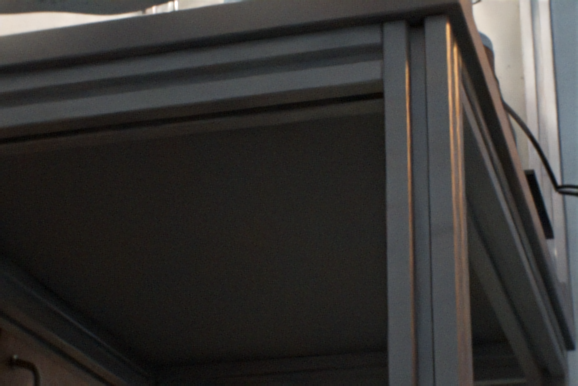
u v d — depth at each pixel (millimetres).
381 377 1681
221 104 979
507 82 1868
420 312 878
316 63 975
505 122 1147
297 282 1467
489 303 1522
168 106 985
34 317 1453
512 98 1858
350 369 1708
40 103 1018
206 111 989
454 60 965
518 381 1641
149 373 1752
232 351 1707
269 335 1643
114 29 1013
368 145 1149
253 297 1515
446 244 880
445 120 915
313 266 1421
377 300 1518
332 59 972
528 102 1791
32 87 1026
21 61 1026
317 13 967
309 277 1452
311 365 1714
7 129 1022
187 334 1644
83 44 1015
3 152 1060
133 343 1682
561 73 3226
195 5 2085
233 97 971
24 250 1390
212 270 1436
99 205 1277
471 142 1031
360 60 965
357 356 1701
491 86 1073
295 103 989
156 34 1000
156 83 1008
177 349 1702
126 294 1512
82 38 1018
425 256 893
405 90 933
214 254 1392
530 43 1824
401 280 879
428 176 904
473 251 1242
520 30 1902
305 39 973
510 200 1216
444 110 919
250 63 983
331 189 1235
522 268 1281
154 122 1018
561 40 3261
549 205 1736
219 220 1307
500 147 1148
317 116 994
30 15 1680
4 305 1404
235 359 1739
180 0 2097
